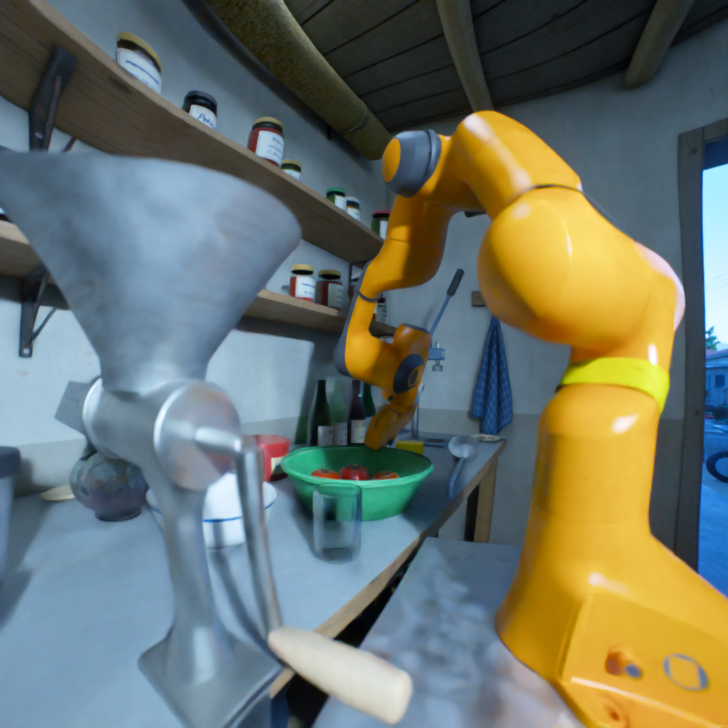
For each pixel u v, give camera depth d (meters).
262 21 0.779
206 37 0.786
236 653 0.235
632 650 0.201
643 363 0.240
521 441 1.480
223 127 0.873
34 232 0.167
